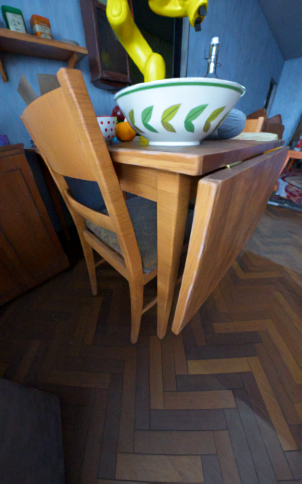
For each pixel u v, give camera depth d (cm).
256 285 85.5
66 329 70.7
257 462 35.5
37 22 61.6
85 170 26.2
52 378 54.4
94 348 63.8
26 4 62.4
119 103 23.6
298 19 205.9
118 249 49.8
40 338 66.9
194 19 38.6
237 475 34.1
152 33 253.2
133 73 266.0
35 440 30.7
